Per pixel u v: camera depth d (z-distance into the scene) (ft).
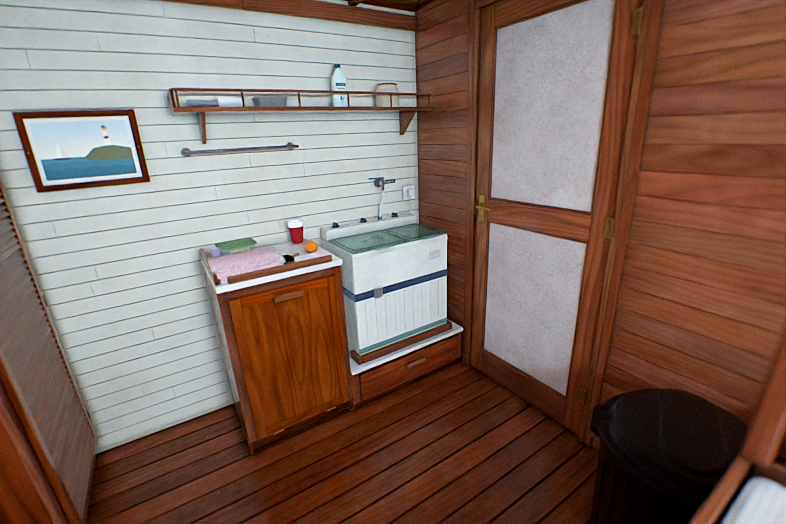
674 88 3.722
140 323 5.592
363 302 6.080
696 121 3.627
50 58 4.318
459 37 6.000
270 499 4.885
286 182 6.283
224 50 5.301
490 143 5.955
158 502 4.873
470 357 7.536
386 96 6.352
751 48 3.165
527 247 5.799
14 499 3.498
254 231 6.195
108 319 5.343
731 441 3.184
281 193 6.283
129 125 4.892
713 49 3.389
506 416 6.180
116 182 4.950
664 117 3.854
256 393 5.231
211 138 5.500
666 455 3.138
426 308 6.900
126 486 5.118
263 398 5.330
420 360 6.757
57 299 4.949
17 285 4.115
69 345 5.153
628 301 4.593
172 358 5.975
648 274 4.327
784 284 3.312
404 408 6.476
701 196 3.727
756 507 2.172
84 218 4.899
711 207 3.674
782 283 3.323
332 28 6.048
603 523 3.789
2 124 4.232
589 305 5.066
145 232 5.335
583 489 4.823
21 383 3.598
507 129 5.646
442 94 6.621
